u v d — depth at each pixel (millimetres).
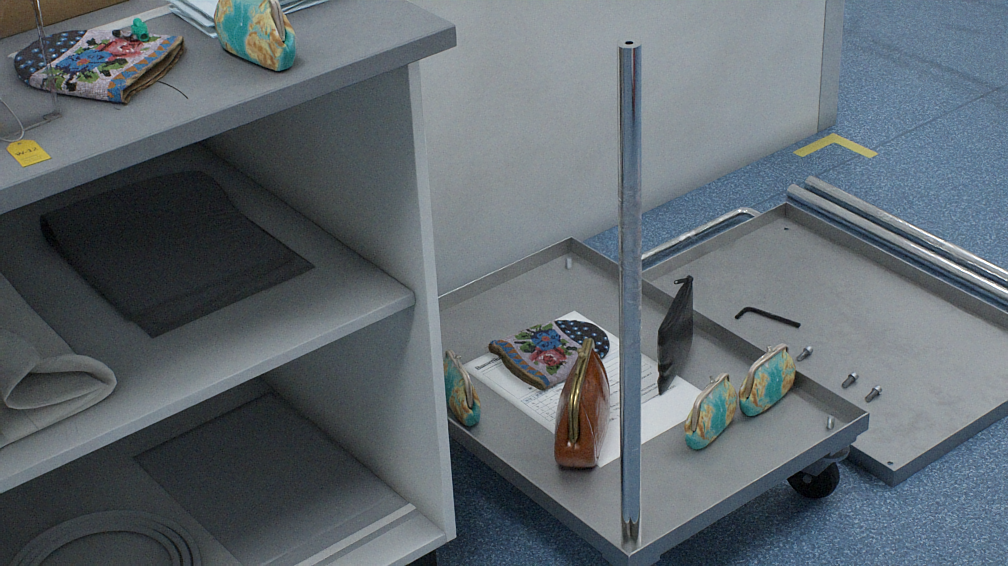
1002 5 3599
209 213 2063
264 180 2136
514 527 2257
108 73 1596
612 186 2858
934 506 2255
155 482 2204
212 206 2071
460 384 2225
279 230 2052
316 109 1950
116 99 1572
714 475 2139
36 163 1484
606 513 2087
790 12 2965
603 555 2048
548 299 2498
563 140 2737
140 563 2072
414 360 1987
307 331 1864
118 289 1944
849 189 2973
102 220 2040
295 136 2019
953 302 2655
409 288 1930
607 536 2051
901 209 2907
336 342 2143
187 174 2099
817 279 2728
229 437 2277
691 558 2191
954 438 2343
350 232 1997
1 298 1883
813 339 2587
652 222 2908
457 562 2204
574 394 2100
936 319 2618
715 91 2925
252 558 2070
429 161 2572
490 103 2603
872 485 2297
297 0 1744
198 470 2220
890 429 2393
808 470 2247
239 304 1917
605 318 2449
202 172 2111
